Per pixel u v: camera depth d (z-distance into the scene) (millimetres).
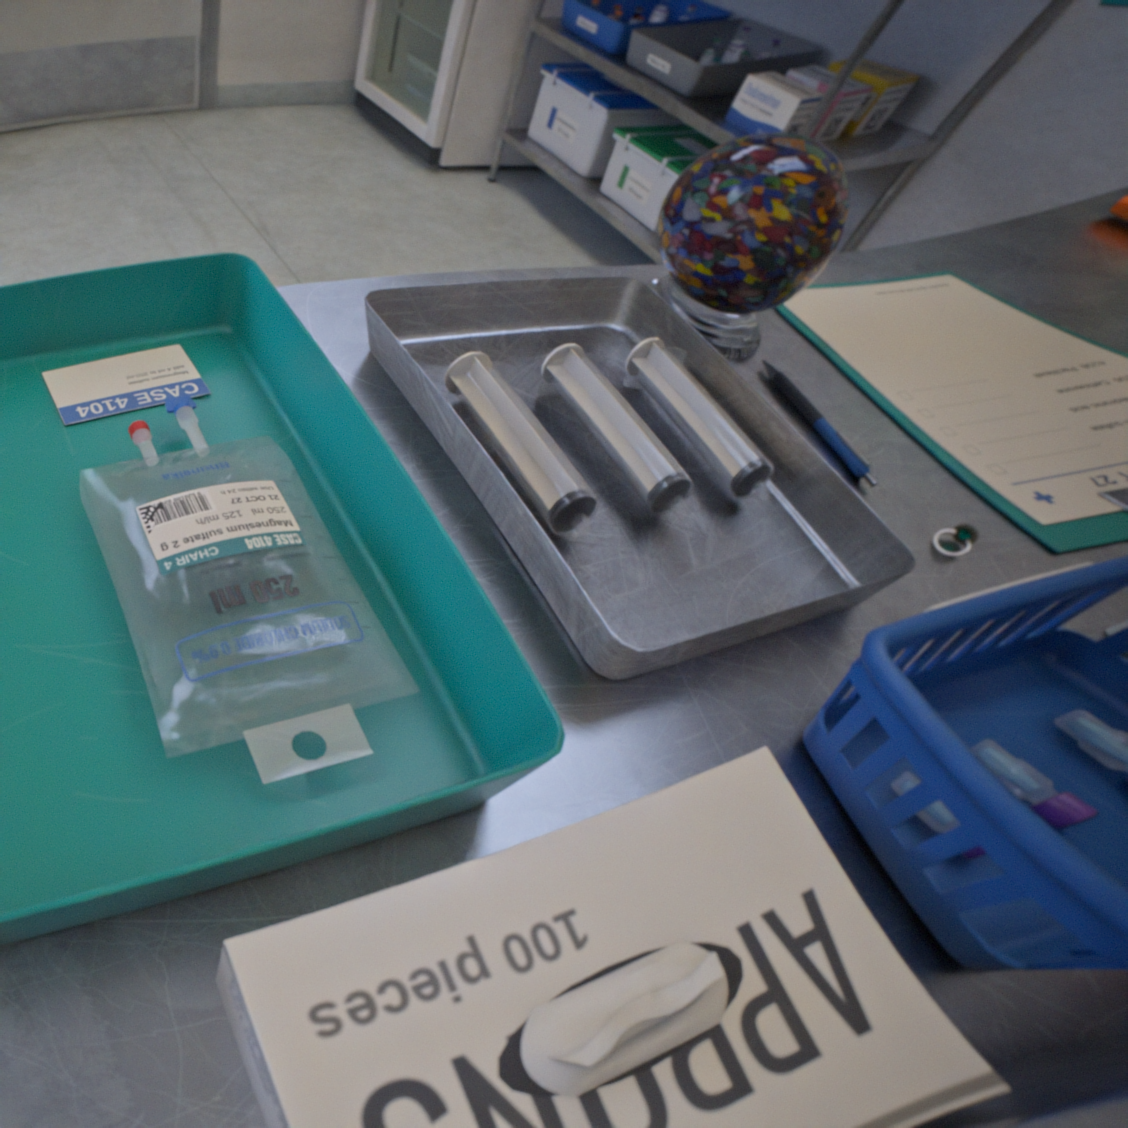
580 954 283
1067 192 1604
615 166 2174
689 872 299
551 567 411
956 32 1711
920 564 465
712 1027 266
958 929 316
